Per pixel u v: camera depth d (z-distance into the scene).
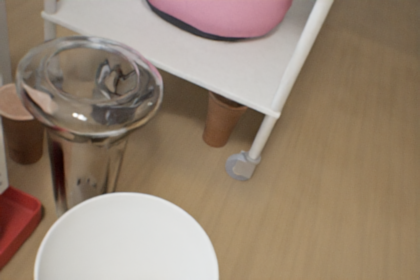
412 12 1.855
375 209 0.963
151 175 0.866
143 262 0.665
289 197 0.921
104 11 0.863
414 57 1.553
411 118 1.264
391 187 1.028
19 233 0.664
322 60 1.366
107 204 0.617
